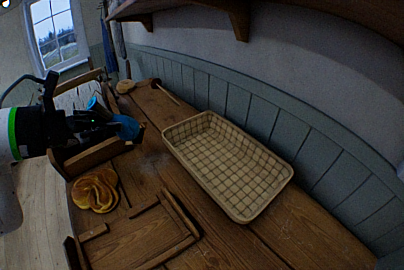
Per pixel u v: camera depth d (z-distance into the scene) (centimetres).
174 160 47.8
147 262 24.9
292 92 31.9
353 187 25.2
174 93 83.2
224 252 28.4
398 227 12.5
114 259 25.4
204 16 40.9
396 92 11.6
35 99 148.2
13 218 12.2
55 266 62.1
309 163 35.1
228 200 37.6
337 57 19.6
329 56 20.9
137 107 71.6
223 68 45.5
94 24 152.7
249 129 49.5
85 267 21.1
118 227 31.2
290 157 40.0
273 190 38.6
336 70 21.0
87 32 153.5
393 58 9.7
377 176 18.6
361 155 21.4
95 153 42.9
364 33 12.5
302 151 35.9
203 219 34.4
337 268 20.0
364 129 20.1
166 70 78.6
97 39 169.4
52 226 86.5
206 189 33.6
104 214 34.0
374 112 17.1
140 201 37.6
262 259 26.4
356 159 23.3
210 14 38.8
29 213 88.1
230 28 36.5
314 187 35.9
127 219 33.0
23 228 74.4
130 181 42.0
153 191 39.9
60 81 165.6
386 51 10.4
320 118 27.7
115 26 105.4
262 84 37.0
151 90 85.0
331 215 31.1
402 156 12.8
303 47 24.5
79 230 29.6
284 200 36.7
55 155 35.4
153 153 49.9
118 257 25.9
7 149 13.0
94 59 184.2
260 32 30.5
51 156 33.5
